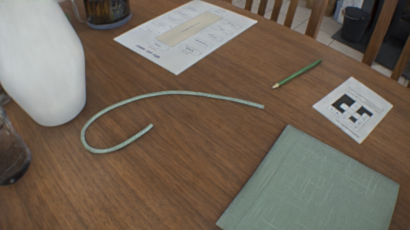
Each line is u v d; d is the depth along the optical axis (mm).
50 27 335
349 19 1938
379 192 325
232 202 334
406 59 659
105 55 580
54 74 356
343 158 371
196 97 479
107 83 511
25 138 415
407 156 370
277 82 505
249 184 350
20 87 344
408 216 298
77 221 318
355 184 338
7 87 350
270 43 603
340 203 322
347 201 322
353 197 325
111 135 420
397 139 396
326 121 432
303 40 615
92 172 372
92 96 486
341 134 410
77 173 370
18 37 310
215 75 521
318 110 449
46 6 325
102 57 575
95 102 474
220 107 460
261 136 414
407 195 321
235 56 566
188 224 318
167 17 697
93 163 383
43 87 355
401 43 2084
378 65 1832
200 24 665
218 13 710
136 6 758
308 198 331
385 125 420
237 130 424
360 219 302
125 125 435
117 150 400
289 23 912
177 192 350
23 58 325
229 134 418
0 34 304
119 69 542
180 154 394
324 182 346
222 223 313
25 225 309
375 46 693
